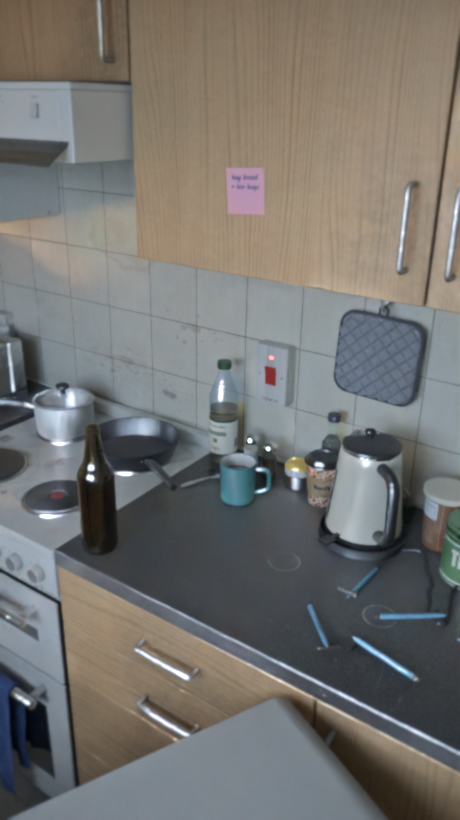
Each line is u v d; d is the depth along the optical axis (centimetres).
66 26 130.0
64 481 164.8
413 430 151.9
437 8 93.6
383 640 117.3
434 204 102.2
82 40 129.0
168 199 129.5
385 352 145.5
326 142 108.5
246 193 119.6
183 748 100.7
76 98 118.1
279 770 97.6
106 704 147.7
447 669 111.6
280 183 115.3
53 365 215.2
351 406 158.9
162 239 133.4
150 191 131.3
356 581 131.8
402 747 103.4
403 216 102.1
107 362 200.8
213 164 121.5
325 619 121.9
